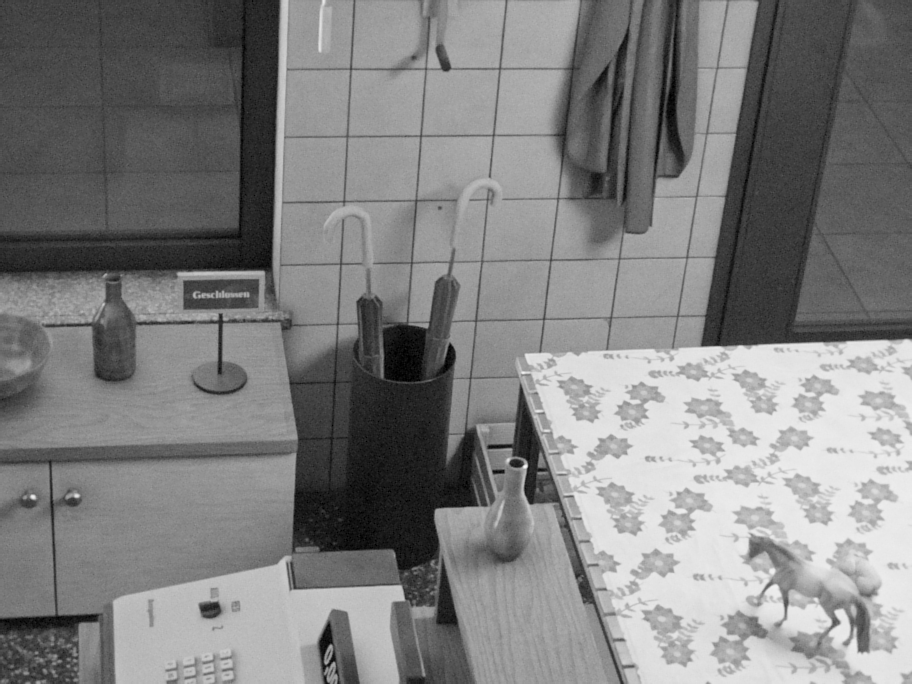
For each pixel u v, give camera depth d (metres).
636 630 3.187
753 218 4.478
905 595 3.302
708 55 4.270
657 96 4.174
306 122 4.217
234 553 4.235
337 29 4.112
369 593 2.770
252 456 4.106
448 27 4.146
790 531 3.417
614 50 4.125
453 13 4.117
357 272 4.434
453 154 4.309
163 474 4.098
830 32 4.253
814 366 3.828
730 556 3.352
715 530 3.405
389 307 4.496
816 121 4.367
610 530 3.385
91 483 4.083
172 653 2.720
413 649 2.513
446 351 4.404
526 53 4.205
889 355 3.877
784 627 3.217
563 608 2.776
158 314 4.411
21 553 4.153
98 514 4.128
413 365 4.501
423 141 4.282
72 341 4.308
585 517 3.409
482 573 2.823
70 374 4.210
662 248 4.518
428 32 4.148
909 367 3.848
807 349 3.874
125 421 4.092
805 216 4.496
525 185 4.377
